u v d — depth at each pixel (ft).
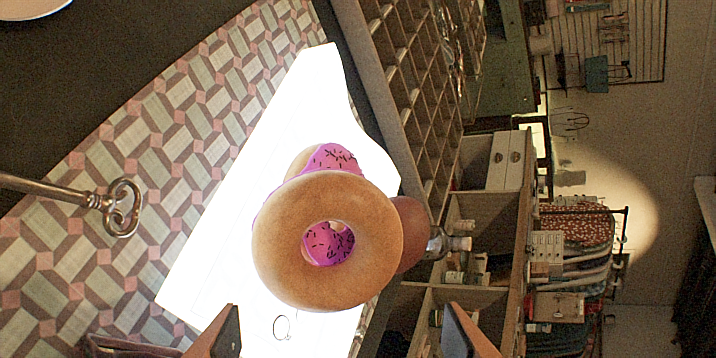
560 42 12.426
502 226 7.689
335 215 0.866
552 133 13.803
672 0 10.089
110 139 0.645
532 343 11.783
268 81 1.016
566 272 9.510
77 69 0.592
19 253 0.504
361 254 0.921
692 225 14.882
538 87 13.390
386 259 0.907
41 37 0.536
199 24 0.823
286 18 1.083
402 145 1.566
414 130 1.698
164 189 0.743
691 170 13.356
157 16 0.729
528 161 7.553
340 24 1.309
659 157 13.618
